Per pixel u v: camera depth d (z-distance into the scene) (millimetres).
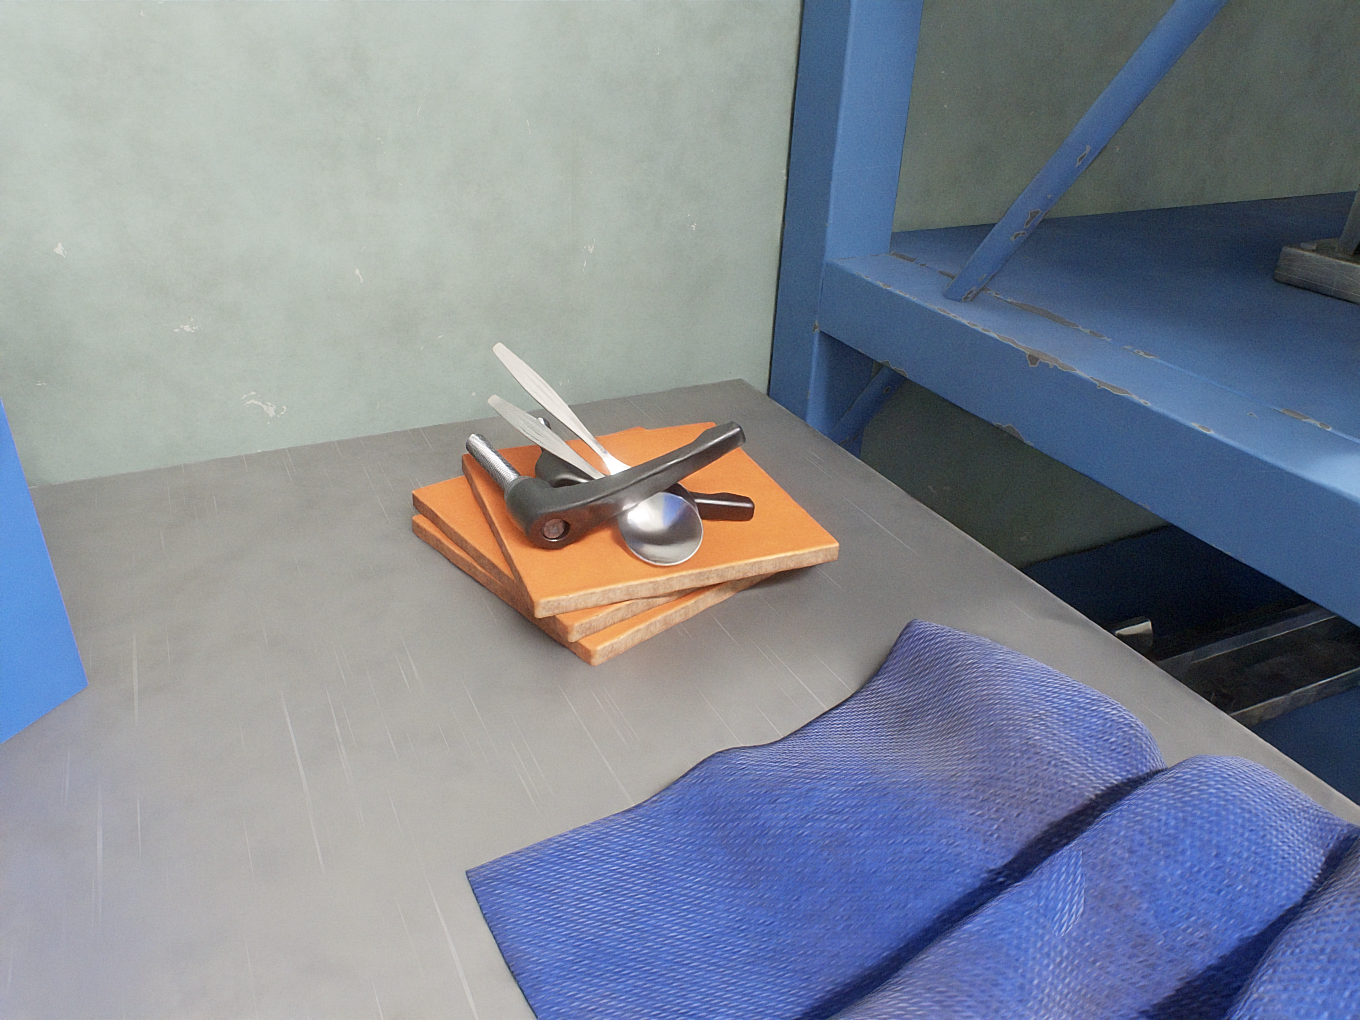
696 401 609
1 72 432
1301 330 519
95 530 449
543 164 558
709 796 310
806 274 628
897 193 677
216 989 255
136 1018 248
